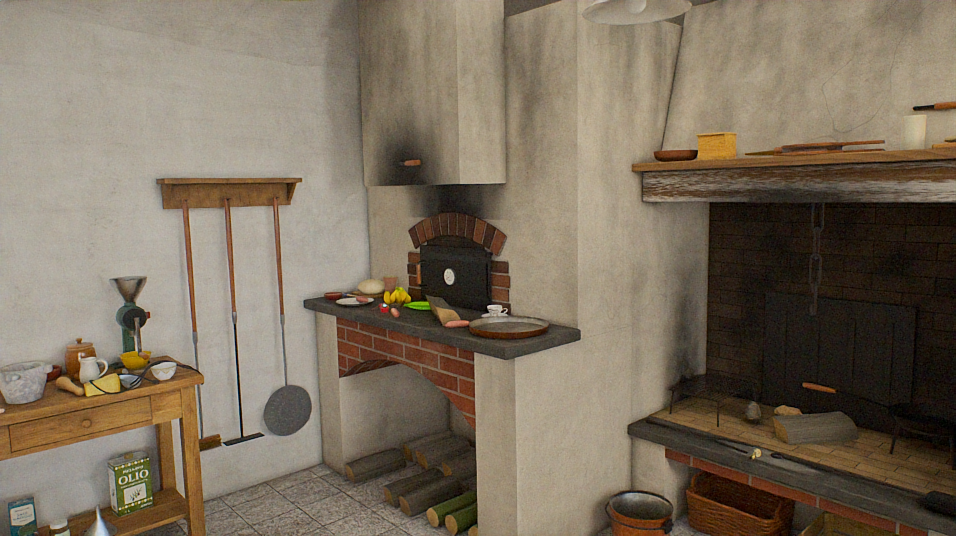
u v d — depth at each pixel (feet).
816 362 10.009
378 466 11.812
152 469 10.342
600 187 9.086
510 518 8.531
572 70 8.629
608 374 9.548
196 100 10.367
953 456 8.166
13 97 8.773
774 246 10.404
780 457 8.587
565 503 9.086
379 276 12.572
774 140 8.750
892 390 9.286
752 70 9.179
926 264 8.889
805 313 10.081
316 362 12.172
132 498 9.433
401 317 10.001
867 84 8.028
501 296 10.009
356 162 12.433
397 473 11.873
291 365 11.833
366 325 10.744
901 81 7.755
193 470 9.240
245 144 10.957
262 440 11.558
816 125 8.383
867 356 9.486
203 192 10.464
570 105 8.709
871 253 9.378
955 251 8.632
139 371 9.408
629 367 9.902
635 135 9.557
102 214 9.591
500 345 8.084
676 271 10.611
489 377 8.576
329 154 12.038
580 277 8.935
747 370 10.937
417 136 9.770
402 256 11.937
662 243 10.266
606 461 9.678
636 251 9.797
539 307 9.486
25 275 9.014
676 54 10.132
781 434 9.213
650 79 9.708
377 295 11.855
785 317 10.296
